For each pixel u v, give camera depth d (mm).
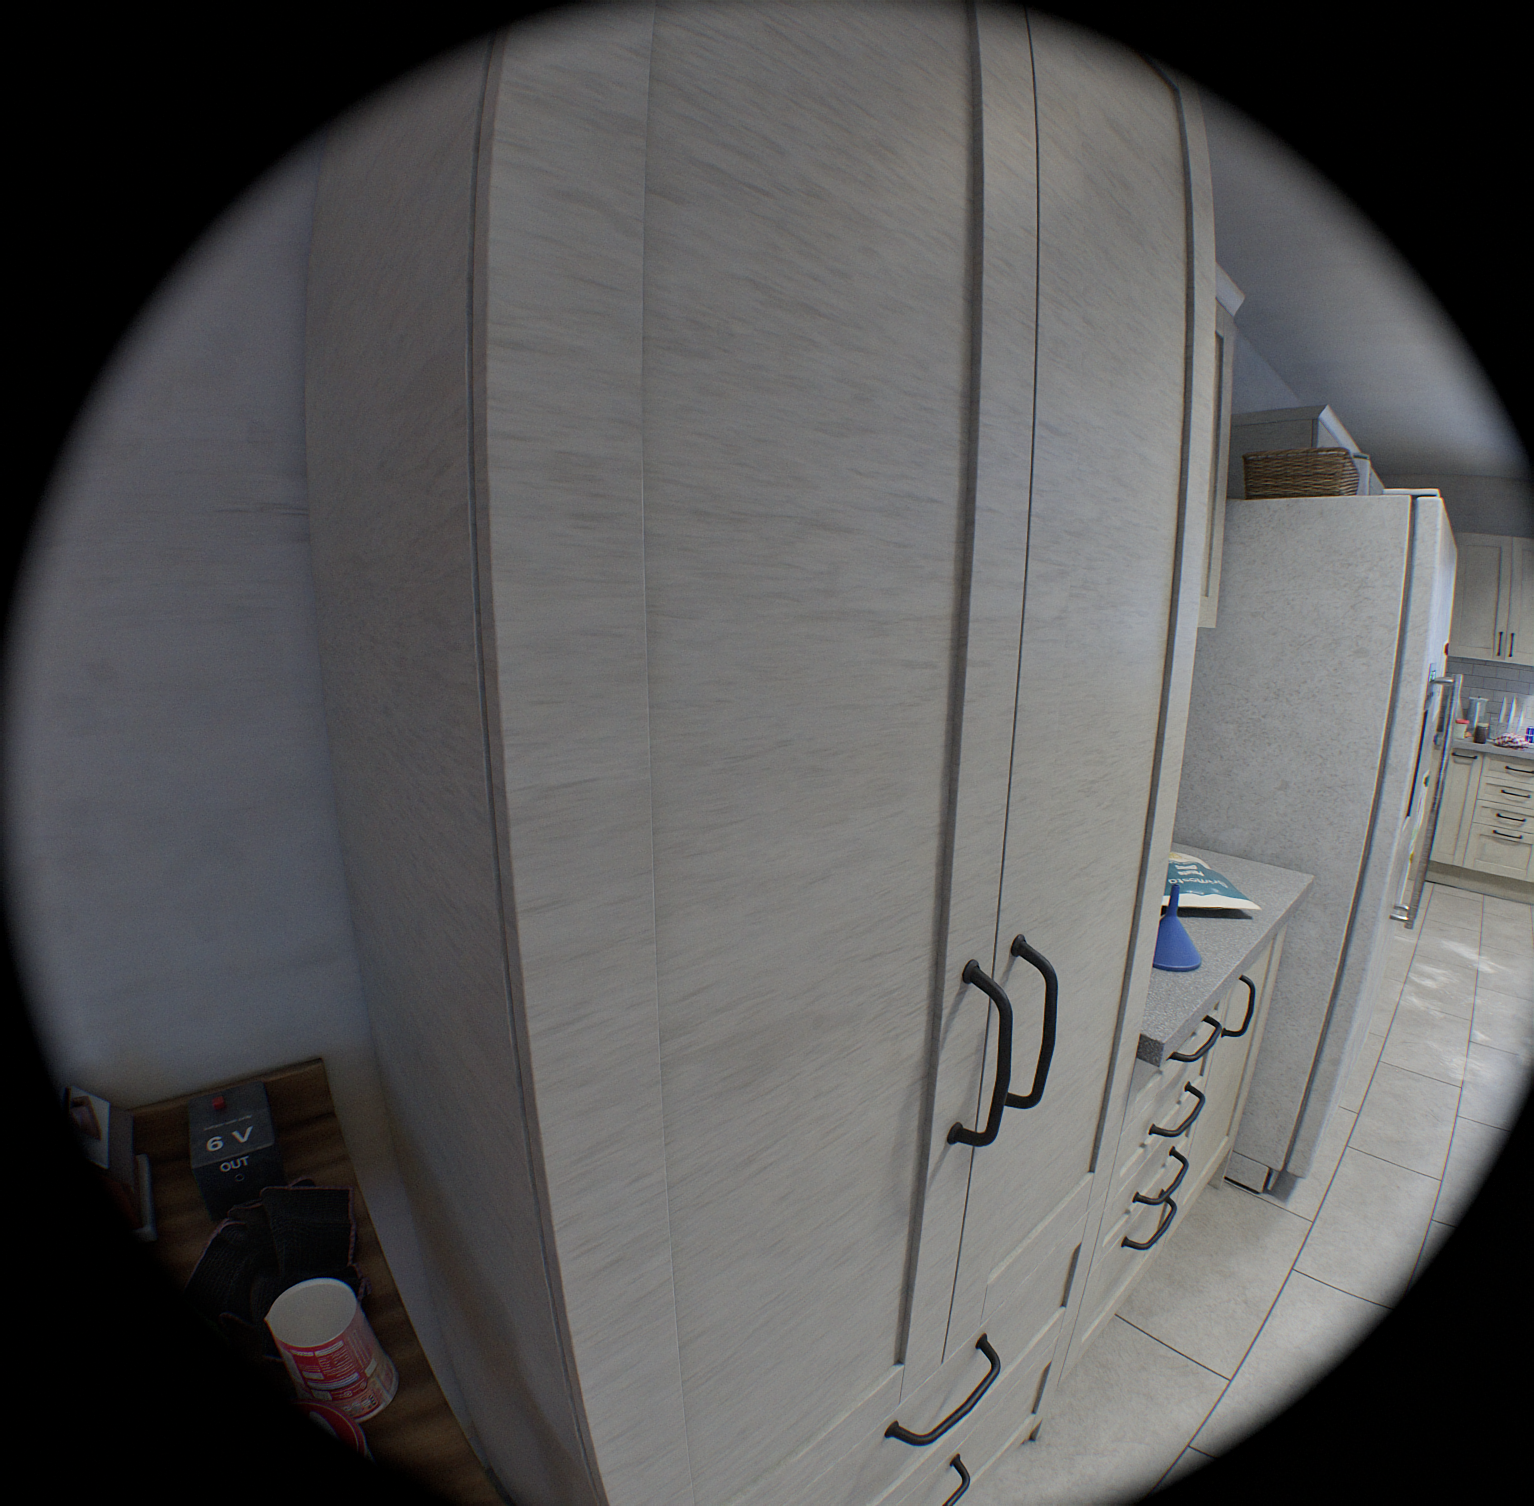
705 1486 479
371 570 445
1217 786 1667
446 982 422
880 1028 510
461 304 263
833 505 393
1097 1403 1167
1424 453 3534
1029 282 469
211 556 640
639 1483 416
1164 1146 1161
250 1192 613
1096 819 698
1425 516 1254
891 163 376
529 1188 351
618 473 298
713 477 338
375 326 386
